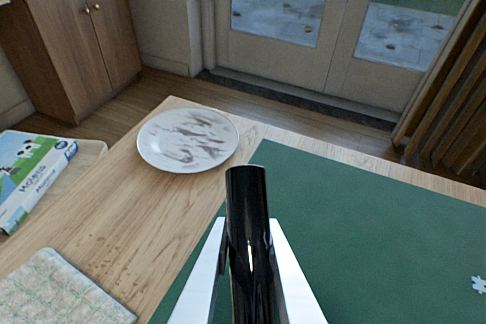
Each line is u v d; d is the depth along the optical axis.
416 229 0.498
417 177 0.583
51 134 1.750
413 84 1.853
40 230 0.473
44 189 0.883
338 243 0.475
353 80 1.987
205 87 2.154
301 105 2.048
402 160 1.715
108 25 1.749
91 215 0.496
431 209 0.528
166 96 2.059
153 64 2.288
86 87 1.747
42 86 1.683
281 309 0.091
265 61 2.154
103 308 0.368
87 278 0.396
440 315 0.406
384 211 0.521
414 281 0.437
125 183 0.545
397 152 1.760
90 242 0.462
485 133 1.435
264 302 0.106
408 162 1.706
